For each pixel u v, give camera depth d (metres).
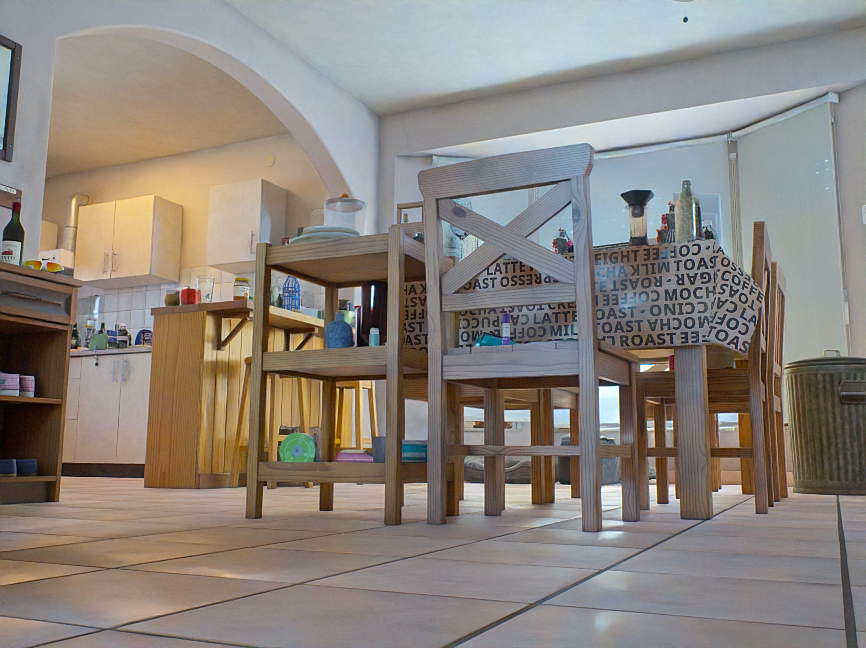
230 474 4.242
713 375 2.696
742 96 4.988
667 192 5.640
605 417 5.596
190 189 6.734
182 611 0.949
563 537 1.812
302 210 6.234
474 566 1.332
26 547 1.558
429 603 0.999
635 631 0.847
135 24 3.908
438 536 1.818
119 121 6.183
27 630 0.833
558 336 2.507
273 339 4.734
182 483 4.139
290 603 0.993
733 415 5.258
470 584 1.147
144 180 6.964
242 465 4.417
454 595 1.057
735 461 5.252
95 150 6.780
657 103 5.203
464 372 2.151
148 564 1.332
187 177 6.766
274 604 0.986
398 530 1.956
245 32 4.673
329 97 5.448
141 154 6.864
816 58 4.841
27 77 3.349
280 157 6.394
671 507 2.895
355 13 4.647
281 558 1.419
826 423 3.968
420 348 2.710
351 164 5.653
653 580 1.194
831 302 4.785
